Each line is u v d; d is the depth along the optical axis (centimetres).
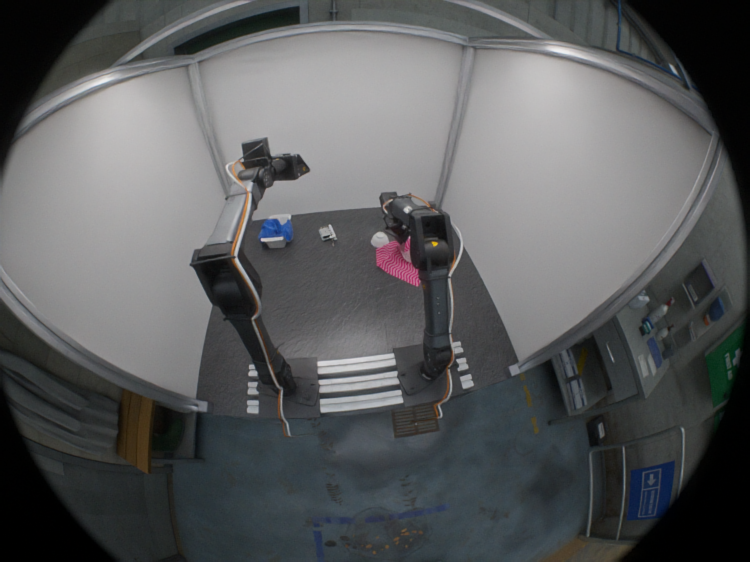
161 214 49.7
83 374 42.6
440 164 102.3
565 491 68.6
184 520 54.4
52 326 10.4
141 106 29.0
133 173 34.7
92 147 17.6
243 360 66.5
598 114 22.6
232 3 14.5
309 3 57.6
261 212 110.8
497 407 123.9
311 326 75.9
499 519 70.0
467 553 55.7
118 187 30.1
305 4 57.5
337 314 79.1
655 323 61.9
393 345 72.1
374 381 61.5
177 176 55.6
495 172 69.3
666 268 54.2
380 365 63.9
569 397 99.5
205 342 69.2
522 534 55.4
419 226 45.4
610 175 26.2
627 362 57.3
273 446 108.6
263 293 83.9
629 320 66.5
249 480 90.9
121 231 33.4
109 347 26.7
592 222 34.8
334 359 68.7
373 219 113.3
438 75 65.6
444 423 120.6
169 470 76.9
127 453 46.0
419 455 108.2
